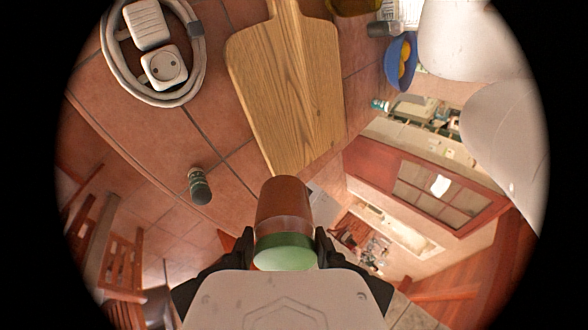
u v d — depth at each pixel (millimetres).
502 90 62
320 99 282
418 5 215
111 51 75
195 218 1250
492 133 66
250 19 160
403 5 236
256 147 257
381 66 408
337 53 258
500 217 862
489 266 692
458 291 1073
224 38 154
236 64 165
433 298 1625
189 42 132
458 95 422
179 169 186
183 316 57
